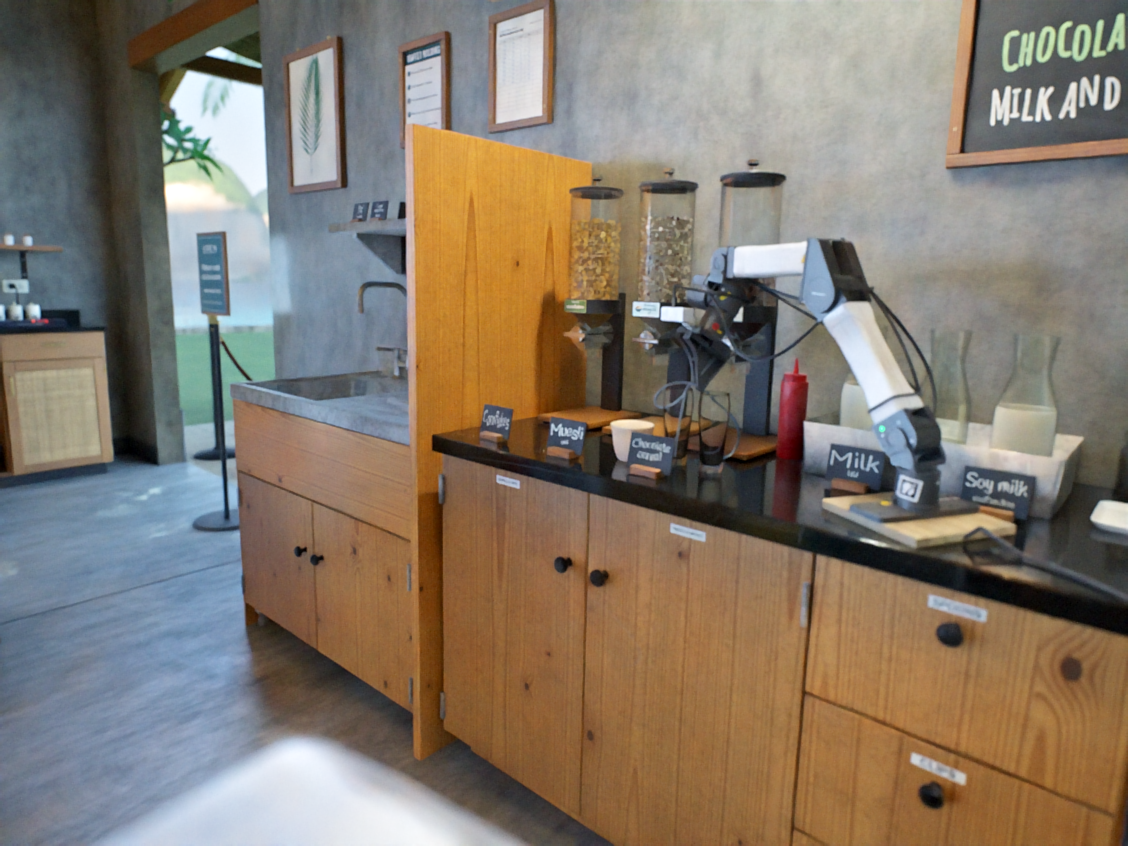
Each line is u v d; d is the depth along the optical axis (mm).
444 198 1661
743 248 1332
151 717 1980
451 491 1669
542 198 1901
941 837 1016
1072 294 1335
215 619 2554
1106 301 1303
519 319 1893
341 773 348
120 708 2018
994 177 1397
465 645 1696
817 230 1636
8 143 4208
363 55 2695
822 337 1655
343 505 1991
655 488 1249
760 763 1198
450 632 1730
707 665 1248
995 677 947
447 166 1656
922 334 1513
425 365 1680
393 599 1875
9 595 2705
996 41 1364
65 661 2255
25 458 4036
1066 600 860
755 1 1674
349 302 2936
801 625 1111
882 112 1518
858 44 1535
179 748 1853
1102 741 876
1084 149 1284
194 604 2667
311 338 3166
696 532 1233
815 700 1121
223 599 2714
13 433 3975
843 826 1112
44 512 3650
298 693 2111
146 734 1906
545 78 2094
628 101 1937
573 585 1441
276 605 2335
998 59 1365
